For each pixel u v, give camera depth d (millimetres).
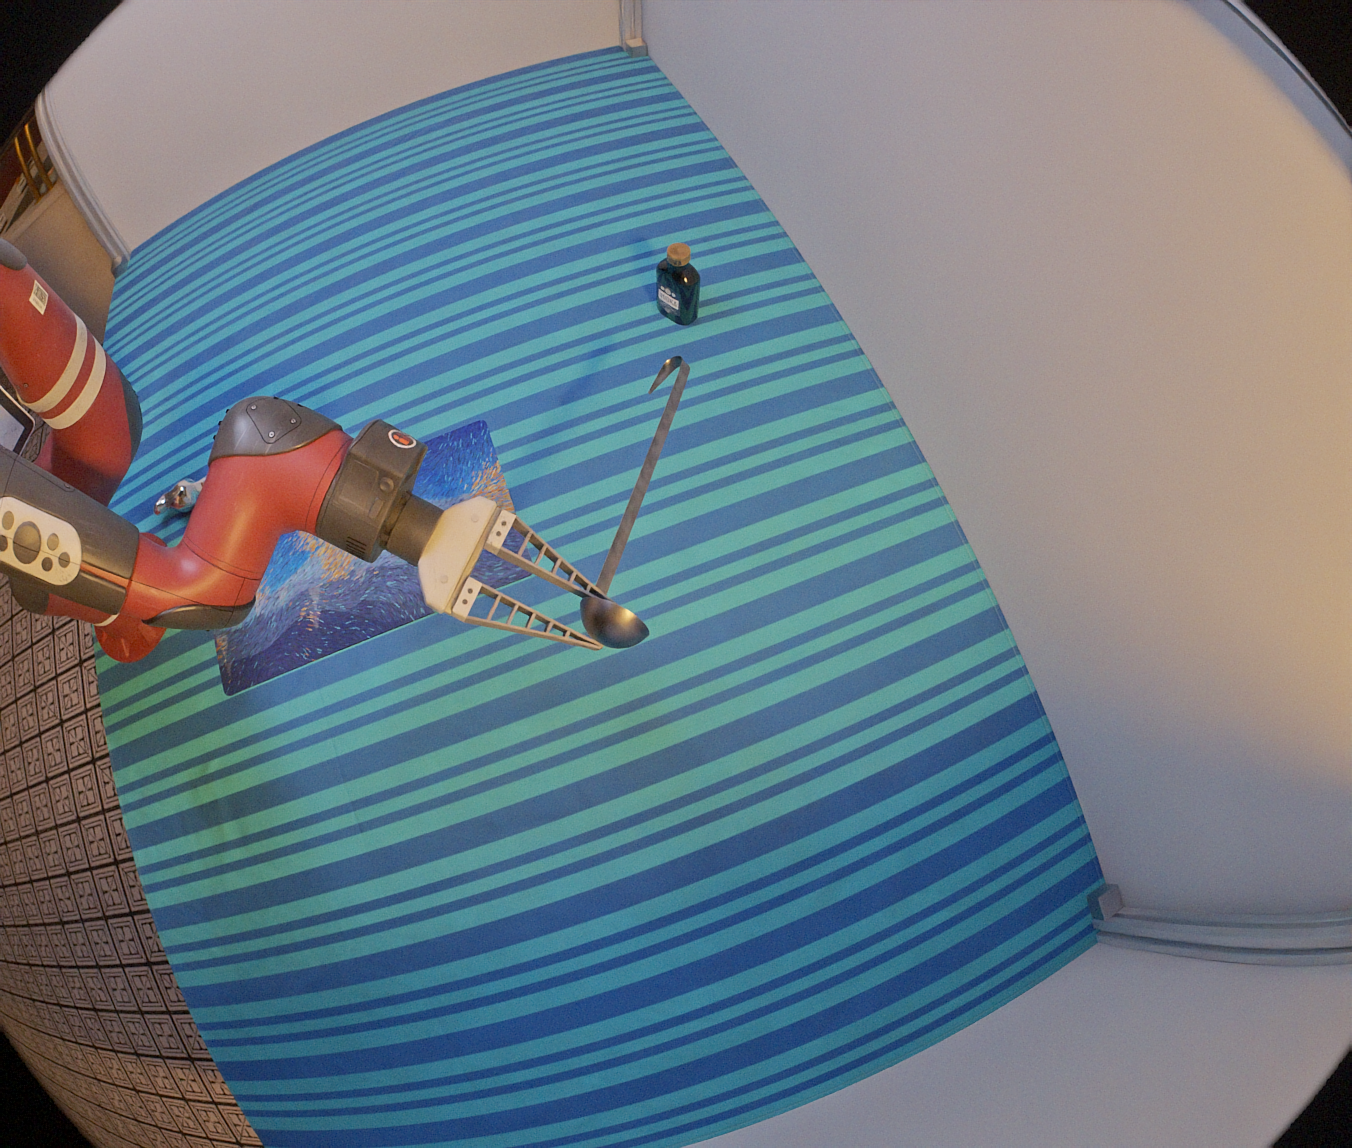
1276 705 458
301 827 823
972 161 606
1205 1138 244
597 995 779
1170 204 394
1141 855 723
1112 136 411
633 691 889
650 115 1201
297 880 802
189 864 794
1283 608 430
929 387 902
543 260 1078
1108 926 759
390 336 1034
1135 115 371
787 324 1049
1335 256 246
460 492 956
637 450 981
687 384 1013
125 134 823
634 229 1101
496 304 1051
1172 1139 281
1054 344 628
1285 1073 229
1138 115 368
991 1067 619
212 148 1041
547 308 1049
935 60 559
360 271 1077
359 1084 718
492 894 812
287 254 1096
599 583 629
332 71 1040
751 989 786
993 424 794
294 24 860
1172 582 576
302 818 827
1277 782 464
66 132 654
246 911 782
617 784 857
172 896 776
